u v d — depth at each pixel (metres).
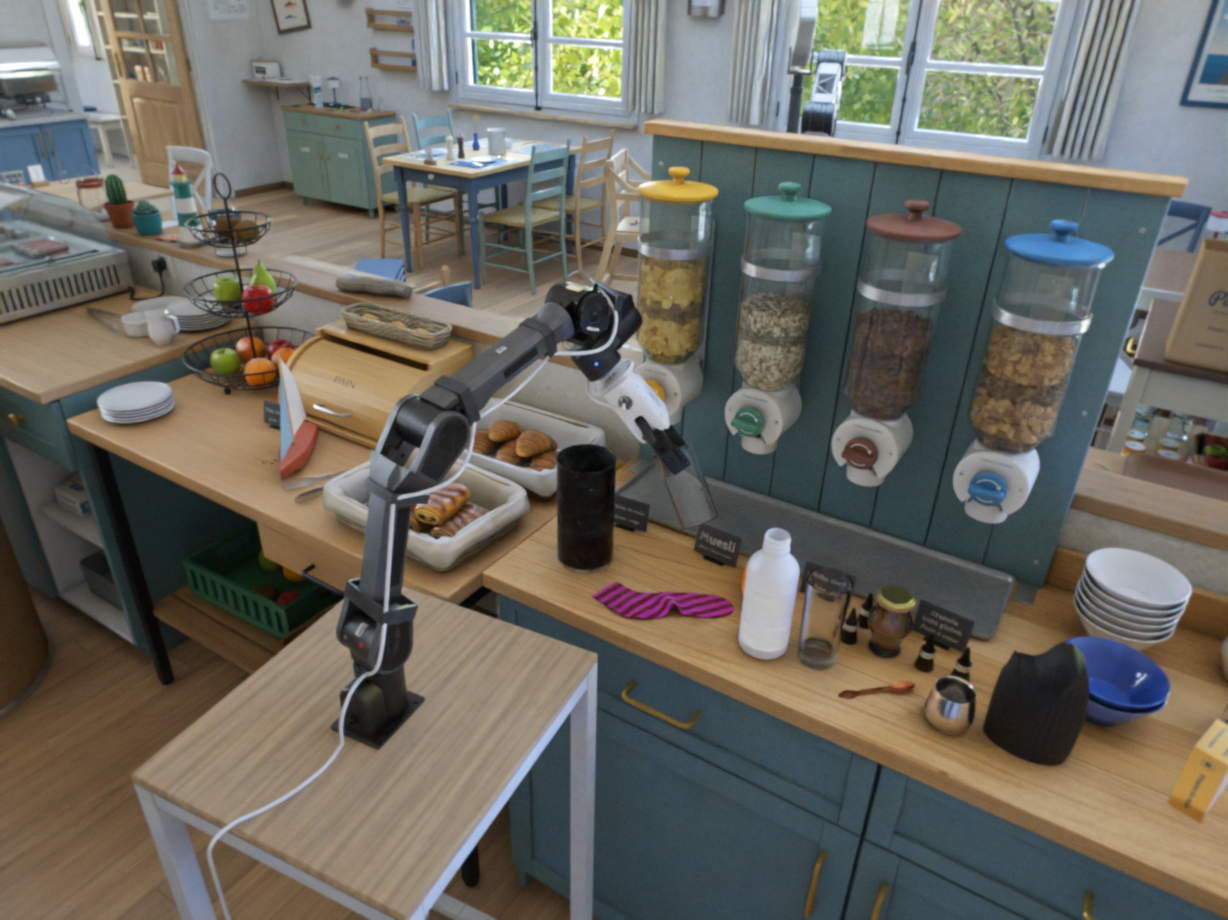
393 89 6.956
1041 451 1.397
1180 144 4.347
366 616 1.107
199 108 7.356
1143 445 2.811
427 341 1.991
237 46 7.370
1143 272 1.221
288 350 2.225
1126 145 4.469
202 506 2.512
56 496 2.505
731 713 1.343
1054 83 4.521
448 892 1.931
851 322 1.484
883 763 1.185
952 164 1.286
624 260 6.279
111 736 2.302
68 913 1.870
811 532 1.623
